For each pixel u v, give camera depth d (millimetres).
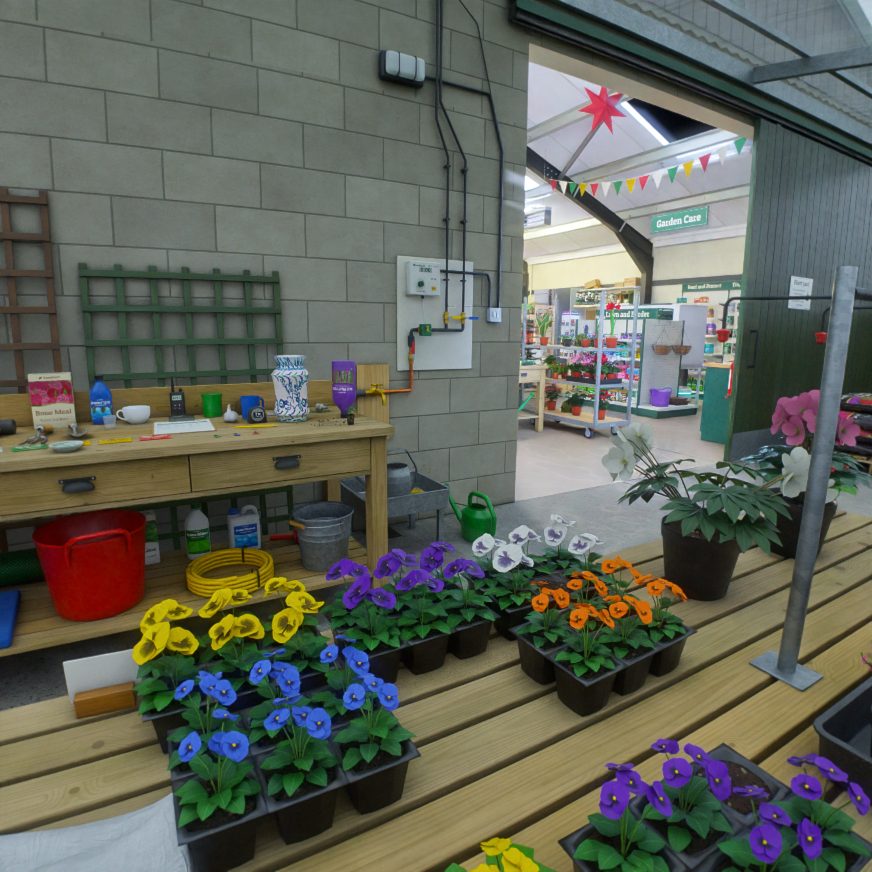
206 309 2606
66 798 534
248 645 708
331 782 498
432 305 3248
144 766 583
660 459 5183
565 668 679
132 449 1707
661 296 10908
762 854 371
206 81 2458
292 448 1994
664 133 7808
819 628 877
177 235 2520
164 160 2435
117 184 2359
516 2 3181
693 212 7701
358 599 714
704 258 9992
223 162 2560
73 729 633
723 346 9804
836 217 5249
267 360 2835
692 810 454
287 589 737
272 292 2787
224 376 2688
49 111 2182
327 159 2803
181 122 2439
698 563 954
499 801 550
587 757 610
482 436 3617
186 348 2628
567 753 617
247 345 2771
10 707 1656
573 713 684
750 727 653
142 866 451
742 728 651
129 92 2314
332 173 2829
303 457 2021
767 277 4794
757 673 761
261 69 2565
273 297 2794
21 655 1935
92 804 532
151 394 2302
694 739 635
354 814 532
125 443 1794
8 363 2273
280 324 2802
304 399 2247
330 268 2915
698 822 436
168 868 445
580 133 8381
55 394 2038
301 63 2650
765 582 1047
